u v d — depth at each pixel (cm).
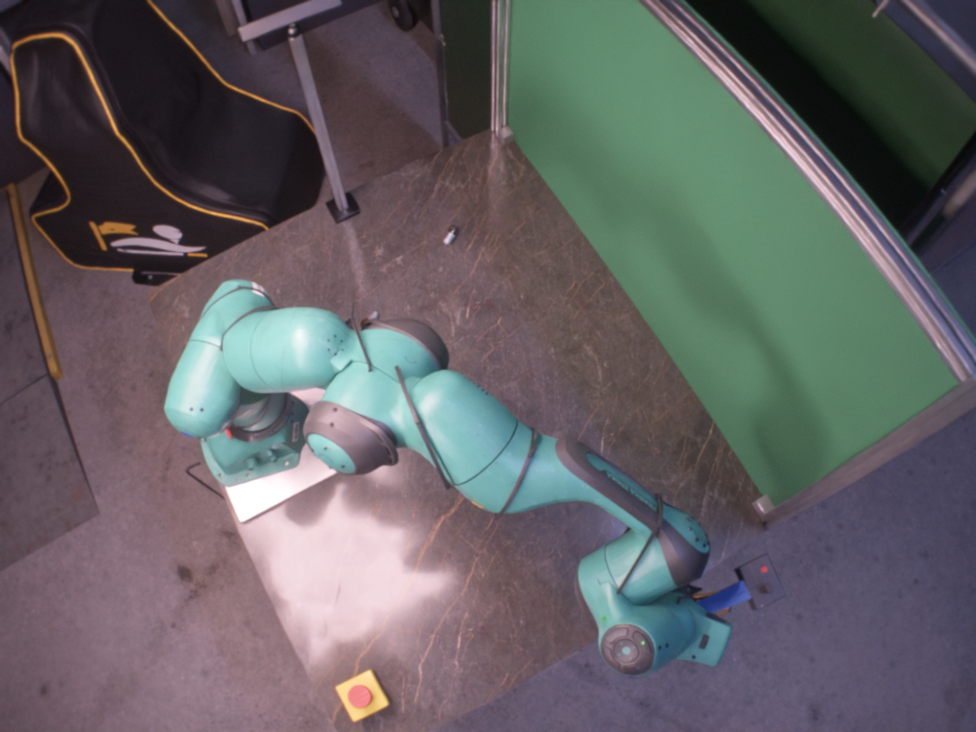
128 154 185.1
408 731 121.0
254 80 291.8
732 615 212.4
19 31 152.3
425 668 125.2
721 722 200.4
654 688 204.9
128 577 216.4
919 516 222.1
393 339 90.6
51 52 160.3
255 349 91.4
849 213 75.6
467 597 129.9
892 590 213.3
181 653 208.1
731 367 125.3
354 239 157.2
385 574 131.4
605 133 125.9
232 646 209.4
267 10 280.2
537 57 134.0
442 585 130.7
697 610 96.1
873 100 84.7
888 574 215.4
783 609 212.6
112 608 212.5
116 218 218.3
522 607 129.2
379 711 122.3
